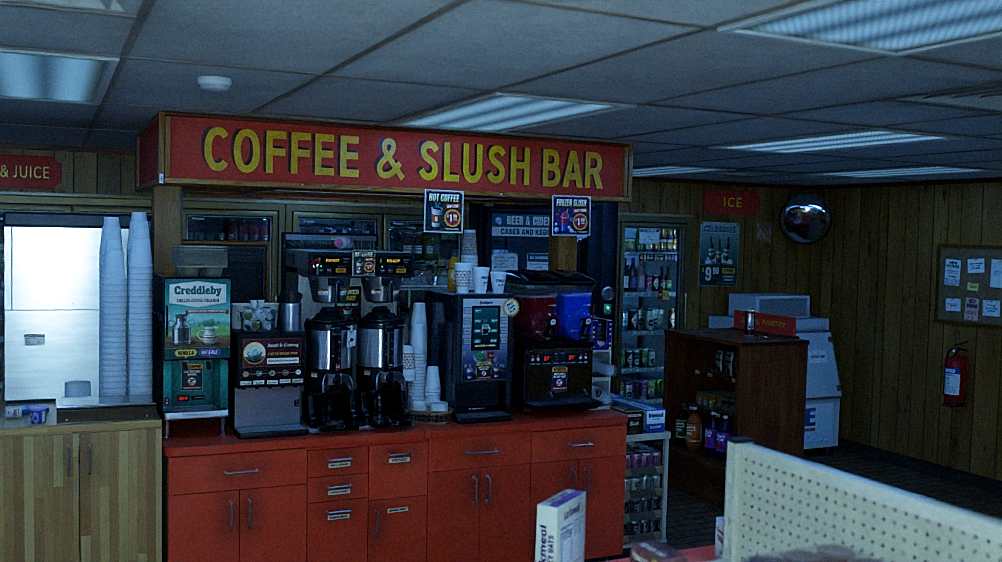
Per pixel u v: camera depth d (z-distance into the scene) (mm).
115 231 4474
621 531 5256
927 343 7681
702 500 6765
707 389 7363
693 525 6170
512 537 4970
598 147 5176
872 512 1858
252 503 4386
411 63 2892
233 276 5050
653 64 2816
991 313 7135
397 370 4791
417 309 5200
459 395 5020
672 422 7240
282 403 4623
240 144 4373
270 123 4426
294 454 4458
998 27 2167
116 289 4365
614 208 7986
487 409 5095
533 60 2795
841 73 2882
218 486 4317
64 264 4542
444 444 4778
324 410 4799
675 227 8262
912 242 7817
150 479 4189
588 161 5154
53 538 4033
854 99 3406
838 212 8556
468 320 4914
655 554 2010
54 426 4029
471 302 4920
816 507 1997
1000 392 7081
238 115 4339
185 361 4388
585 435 5124
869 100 3419
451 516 4816
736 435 6459
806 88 3189
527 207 7582
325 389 4634
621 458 5229
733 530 2220
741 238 8600
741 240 8601
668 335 7173
